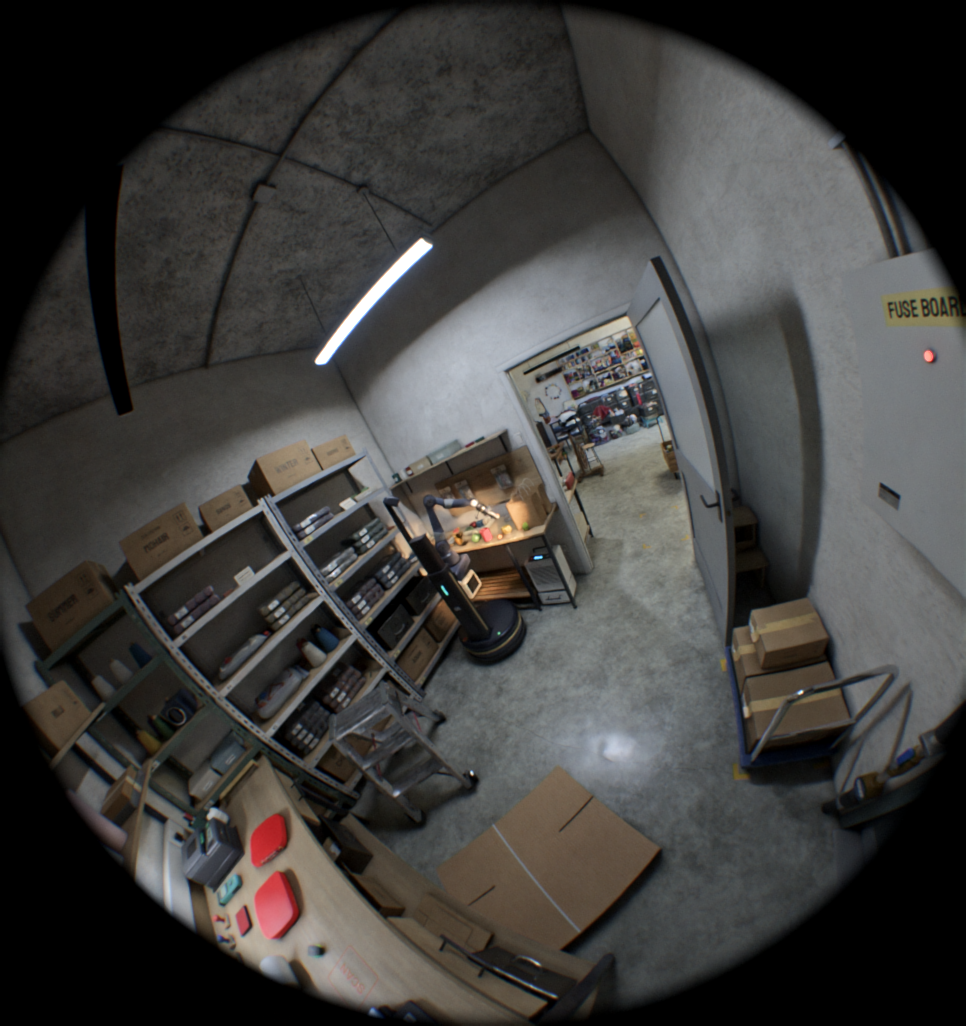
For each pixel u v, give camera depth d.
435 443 2.592
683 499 2.827
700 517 1.519
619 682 1.471
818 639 0.609
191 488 1.299
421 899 0.535
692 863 0.447
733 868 0.340
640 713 1.222
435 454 2.386
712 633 1.382
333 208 0.927
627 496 3.591
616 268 1.332
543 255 1.450
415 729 1.224
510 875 0.638
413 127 0.607
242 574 1.282
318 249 1.179
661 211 0.899
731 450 1.584
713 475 0.961
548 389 7.505
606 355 6.408
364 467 2.688
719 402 1.481
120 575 0.793
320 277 1.450
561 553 2.355
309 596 1.756
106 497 0.767
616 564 2.515
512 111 0.629
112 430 0.801
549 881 0.572
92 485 0.684
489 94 0.499
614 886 0.469
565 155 0.972
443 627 2.556
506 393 2.092
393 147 0.693
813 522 0.739
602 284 1.425
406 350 2.209
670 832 0.611
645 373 6.223
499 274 1.623
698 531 1.697
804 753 0.478
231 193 0.469
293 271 1.228
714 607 1.456
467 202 1.358
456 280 1.744
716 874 0.357
